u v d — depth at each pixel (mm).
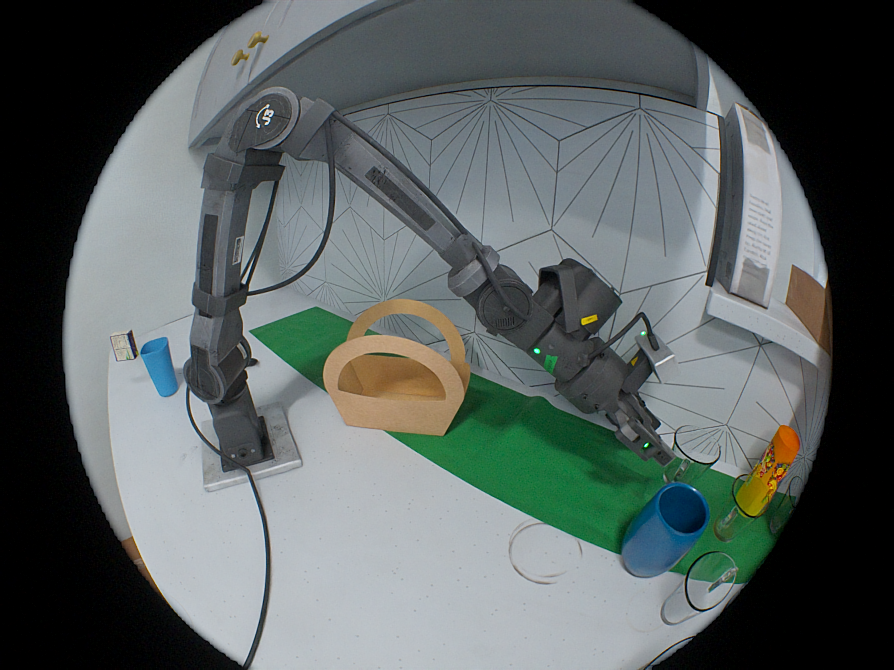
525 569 281
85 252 400
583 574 268
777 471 236
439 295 648
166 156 559
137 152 453
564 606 235
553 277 323
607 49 229
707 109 255
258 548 268
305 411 493
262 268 983
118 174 421
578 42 234
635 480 383
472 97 458
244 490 336
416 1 160
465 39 278
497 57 331
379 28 240
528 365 577
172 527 247
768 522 236
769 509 259
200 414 445
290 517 316
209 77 443
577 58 283
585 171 406
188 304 796
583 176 411
